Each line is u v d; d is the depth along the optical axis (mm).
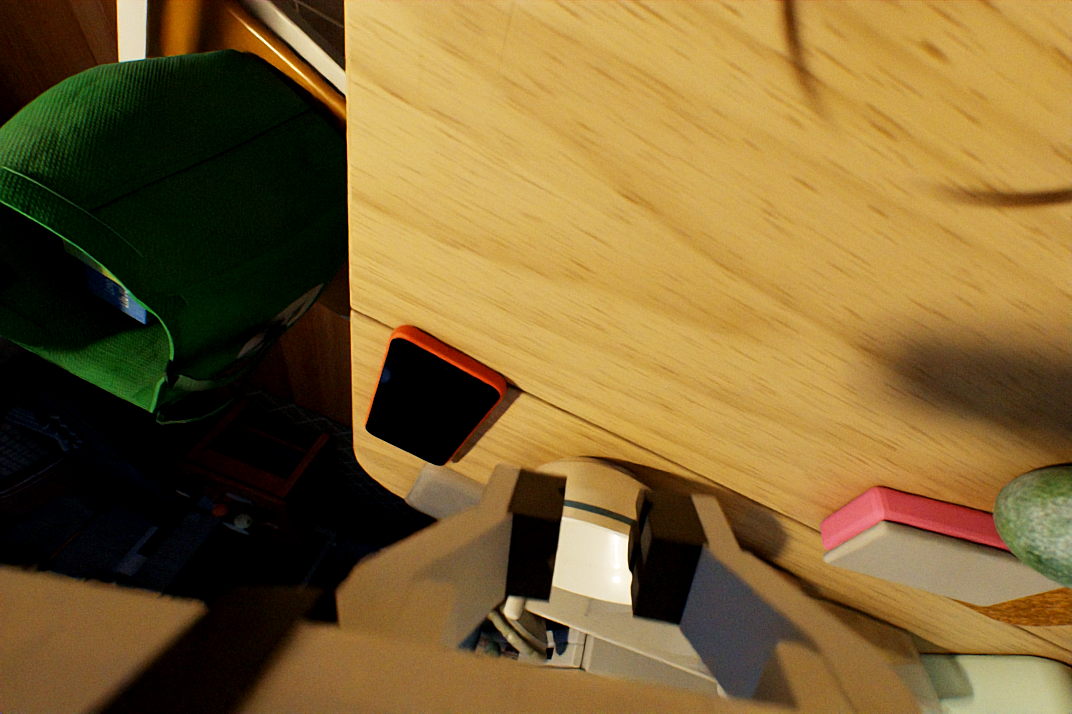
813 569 322
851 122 112
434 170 155
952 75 101
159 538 3169
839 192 125
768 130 119
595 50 115
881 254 136
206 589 3525
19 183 258
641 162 134
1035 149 107
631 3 106
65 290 458
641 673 686
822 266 144
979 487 205
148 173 306
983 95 102
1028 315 138
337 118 446
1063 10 89
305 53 423
